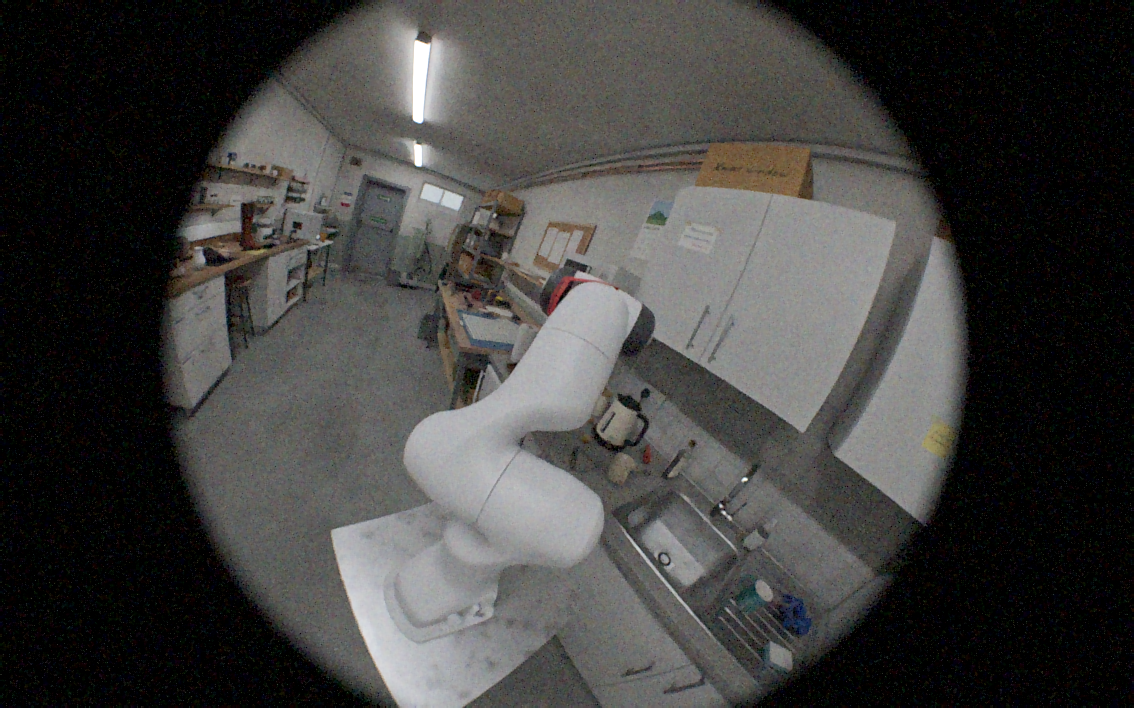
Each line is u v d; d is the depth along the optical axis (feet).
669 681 1.173
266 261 4.588
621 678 1.519
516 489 0.728
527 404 0.820
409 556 1.165
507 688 1.722
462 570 0.834
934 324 0.811
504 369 4.462
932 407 0.779
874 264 1.227
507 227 11.069
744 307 2.236
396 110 5.527
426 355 9.248
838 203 1.993
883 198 1.491
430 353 9.519
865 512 1.427
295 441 3.565
